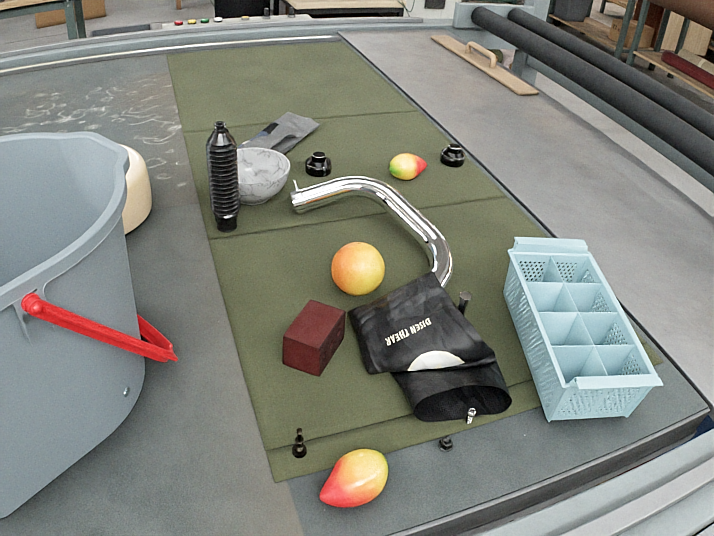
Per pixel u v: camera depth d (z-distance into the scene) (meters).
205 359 0.696
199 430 0.614
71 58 1.556
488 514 0.582
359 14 3.452
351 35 1.814
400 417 0.646
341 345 0.729
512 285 0.780
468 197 1.038
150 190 0.922
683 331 0.787
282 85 1.415
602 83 1.407
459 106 1.385
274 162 1.003
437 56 1.697
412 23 1.941
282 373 0.686
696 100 4.359
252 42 1.667
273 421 0.630
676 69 4.174
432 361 0.663
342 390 0.672
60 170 0.617
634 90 1.346
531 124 1.336
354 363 0.707
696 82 3.966
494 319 0.785
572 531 0.507
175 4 5.450
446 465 0.599
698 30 5.063
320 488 0.569
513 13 1.944
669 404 0.676
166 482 0.559
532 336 0.703
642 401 0.679
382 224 0.950
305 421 0.633
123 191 0.510
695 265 0.924
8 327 0.417
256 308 0.773
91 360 0.521
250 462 0.587
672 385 0.702
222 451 0.595
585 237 0.965
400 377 0.672
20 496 0.506
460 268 0.870
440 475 0.589
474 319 0.783
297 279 0.826
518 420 0.651
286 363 0.693
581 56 1.658
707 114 1.285
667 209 1.070
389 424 0.637
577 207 1.044
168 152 1.108
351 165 1.102
